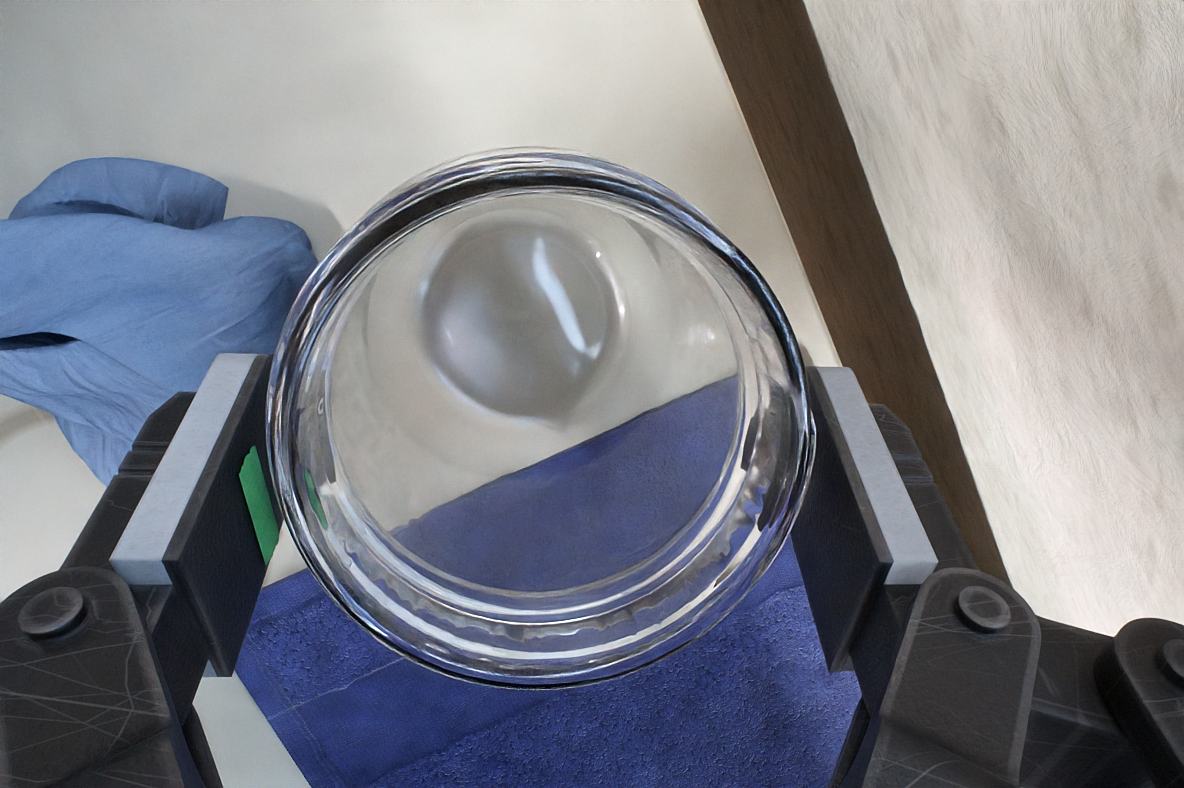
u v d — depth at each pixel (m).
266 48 0.196
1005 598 0.082
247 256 0.189
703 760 0.259
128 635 0.072
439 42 0.201
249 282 0.191
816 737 0.263
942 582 0.083
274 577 0.228
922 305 0.287
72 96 0.192
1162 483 0.205
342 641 0.231
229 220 0.194
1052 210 0.195
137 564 0.080
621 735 0.252
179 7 0.191
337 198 0.206
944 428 0.320
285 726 0.235
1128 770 0.079
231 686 0.234
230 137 0.199
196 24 0.192
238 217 0.195
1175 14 0.141
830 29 0.255
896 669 0.075
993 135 0.203
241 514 0.096
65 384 0.178
